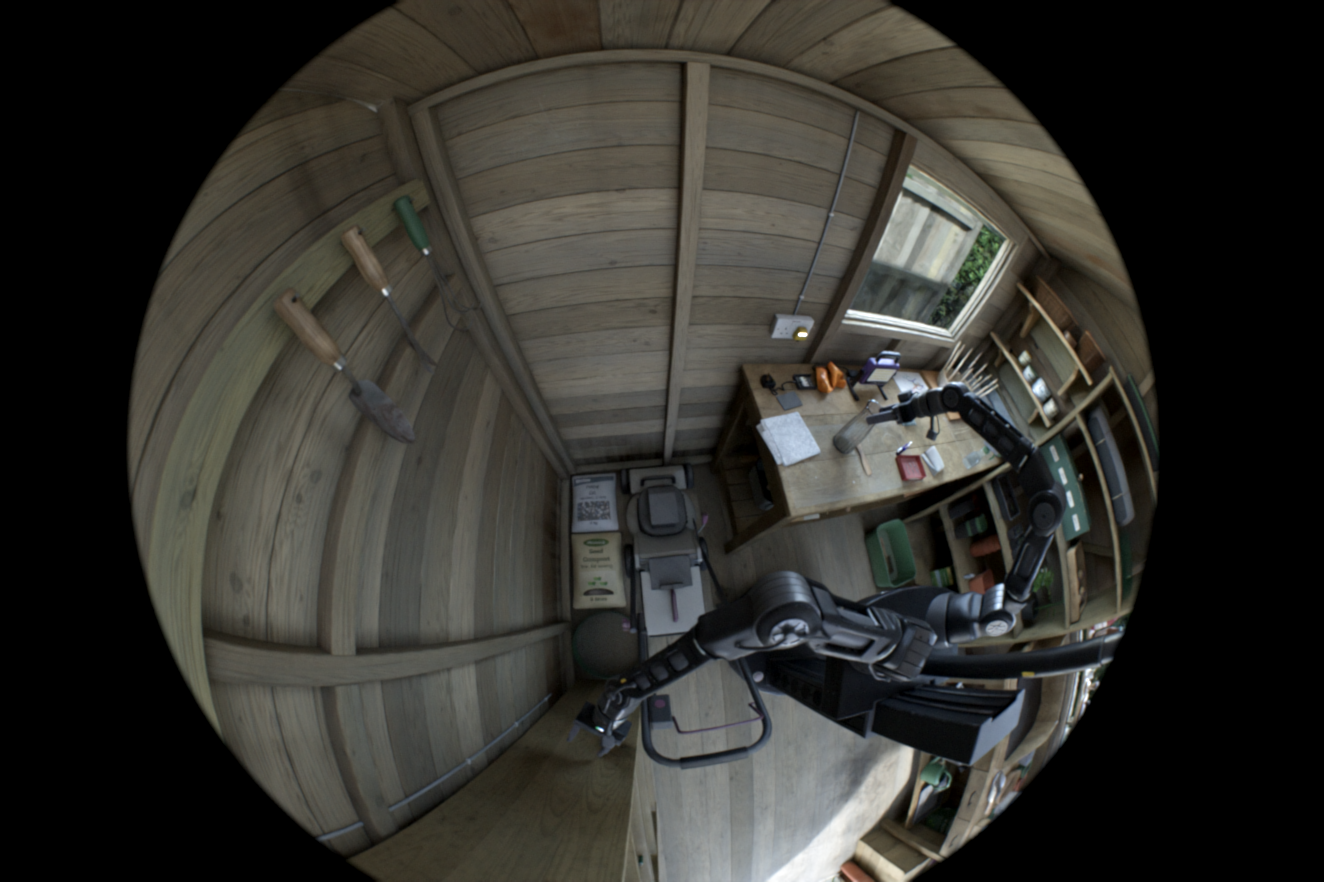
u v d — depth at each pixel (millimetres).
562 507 1629
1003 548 648
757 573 1454
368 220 242
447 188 400
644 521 1401
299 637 154
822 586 1171
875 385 989
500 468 920
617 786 336
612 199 541
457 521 633
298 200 118
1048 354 459
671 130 393
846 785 687
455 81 184
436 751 284
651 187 520
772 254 682
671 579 1190
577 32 136
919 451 835
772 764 884
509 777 324
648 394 1226
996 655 187
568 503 1643
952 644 388
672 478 1543
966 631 340
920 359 1051
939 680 362
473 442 756
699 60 217
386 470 413
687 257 658
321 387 266
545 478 1405
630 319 880
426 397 548
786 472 817
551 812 231
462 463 689
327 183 154
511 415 1050
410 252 429
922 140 232
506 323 806
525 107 304
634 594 1017
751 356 1060
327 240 180
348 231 192
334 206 194
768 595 341
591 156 439
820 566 1444
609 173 481
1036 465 226
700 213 583
